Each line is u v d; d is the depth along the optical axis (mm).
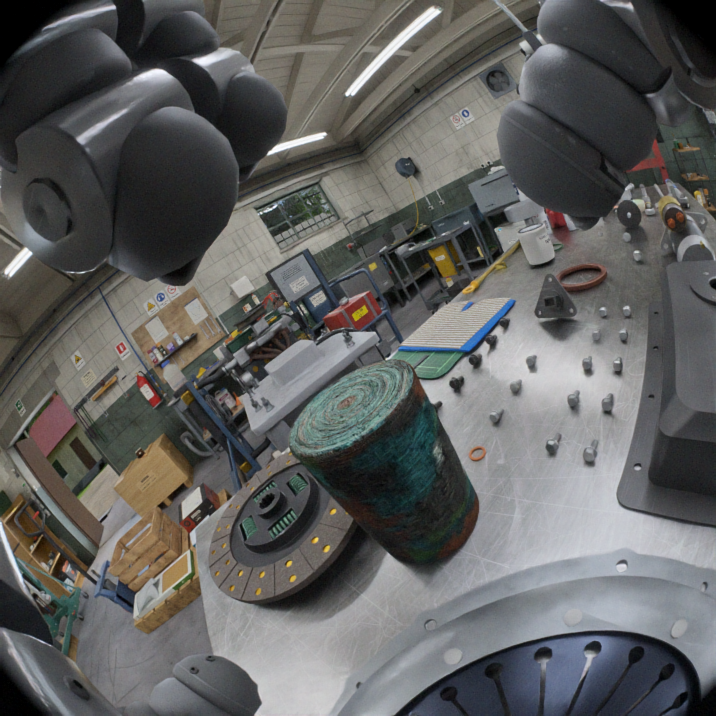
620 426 187
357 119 3556
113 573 1191
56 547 967
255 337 1669
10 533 1101
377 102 3173
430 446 170
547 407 263
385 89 2866
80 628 1070
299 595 220
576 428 220
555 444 212
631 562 100
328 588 216
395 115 3465
